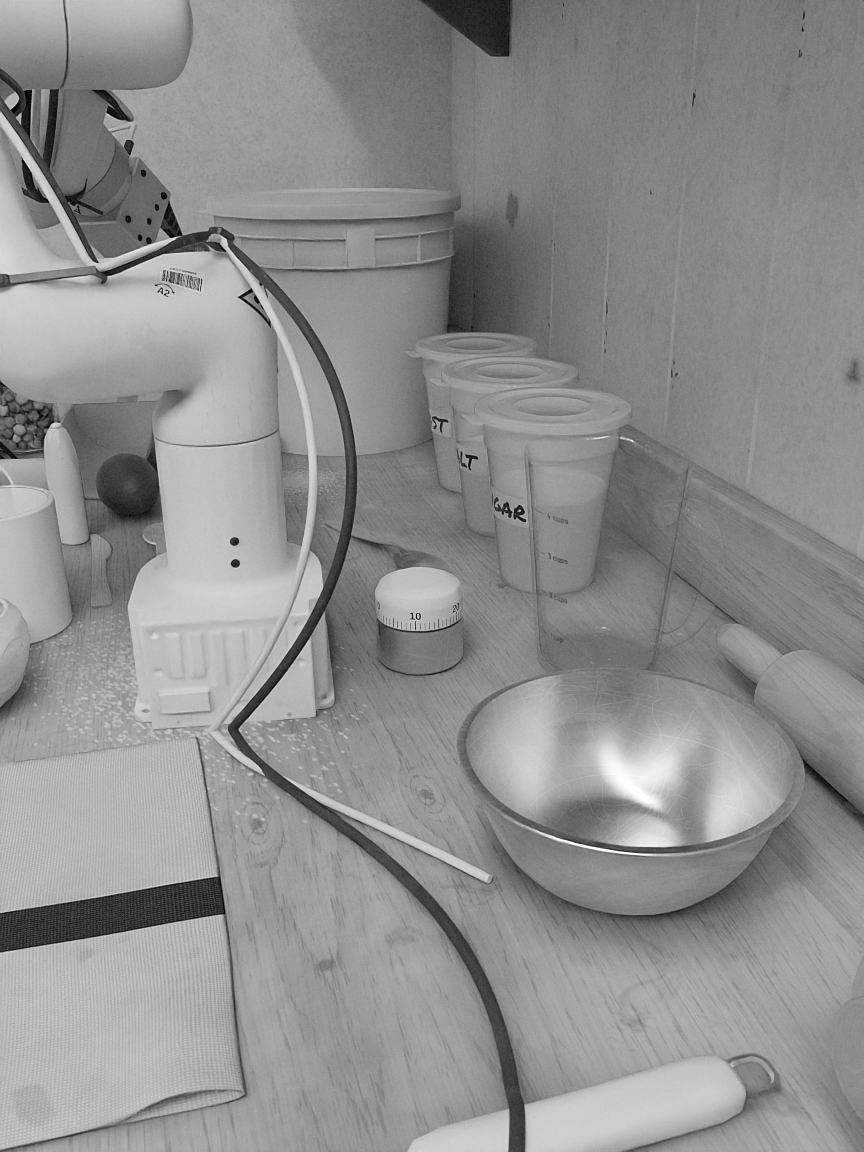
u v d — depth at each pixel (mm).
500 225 1297
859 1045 375
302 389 572
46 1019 459
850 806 600
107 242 969
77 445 1196
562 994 473
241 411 652
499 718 582
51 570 793
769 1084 416
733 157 795
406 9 1367
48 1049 444
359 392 1203
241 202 1203
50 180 580
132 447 1253
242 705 683
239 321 634
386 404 1221
